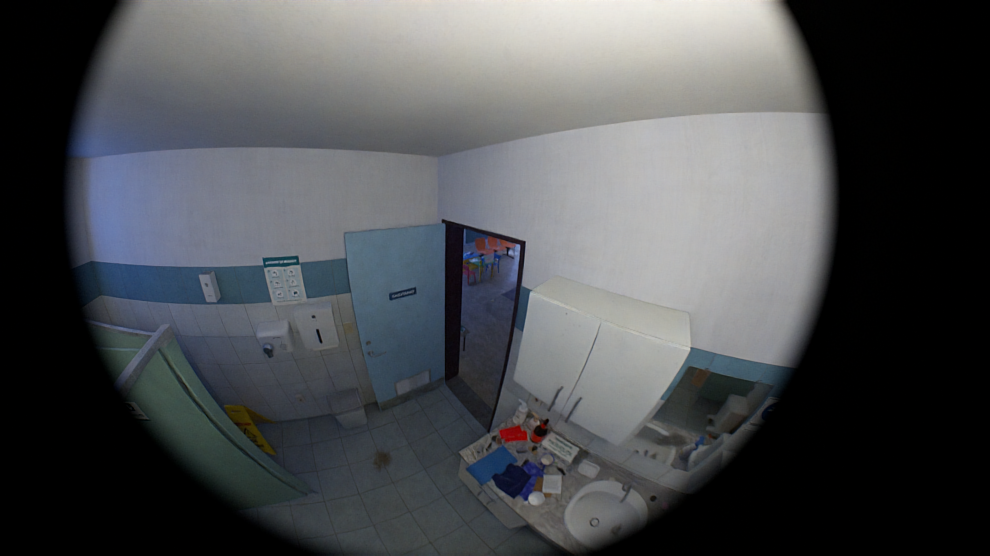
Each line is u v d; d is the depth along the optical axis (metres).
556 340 0.587
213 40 0.144
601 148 0.669
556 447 0.526
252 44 0.201
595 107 0.510
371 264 1.323
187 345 0.509
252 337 0.893
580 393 0.454
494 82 0.447
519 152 1.031
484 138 1.048
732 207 0.263
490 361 2.161
